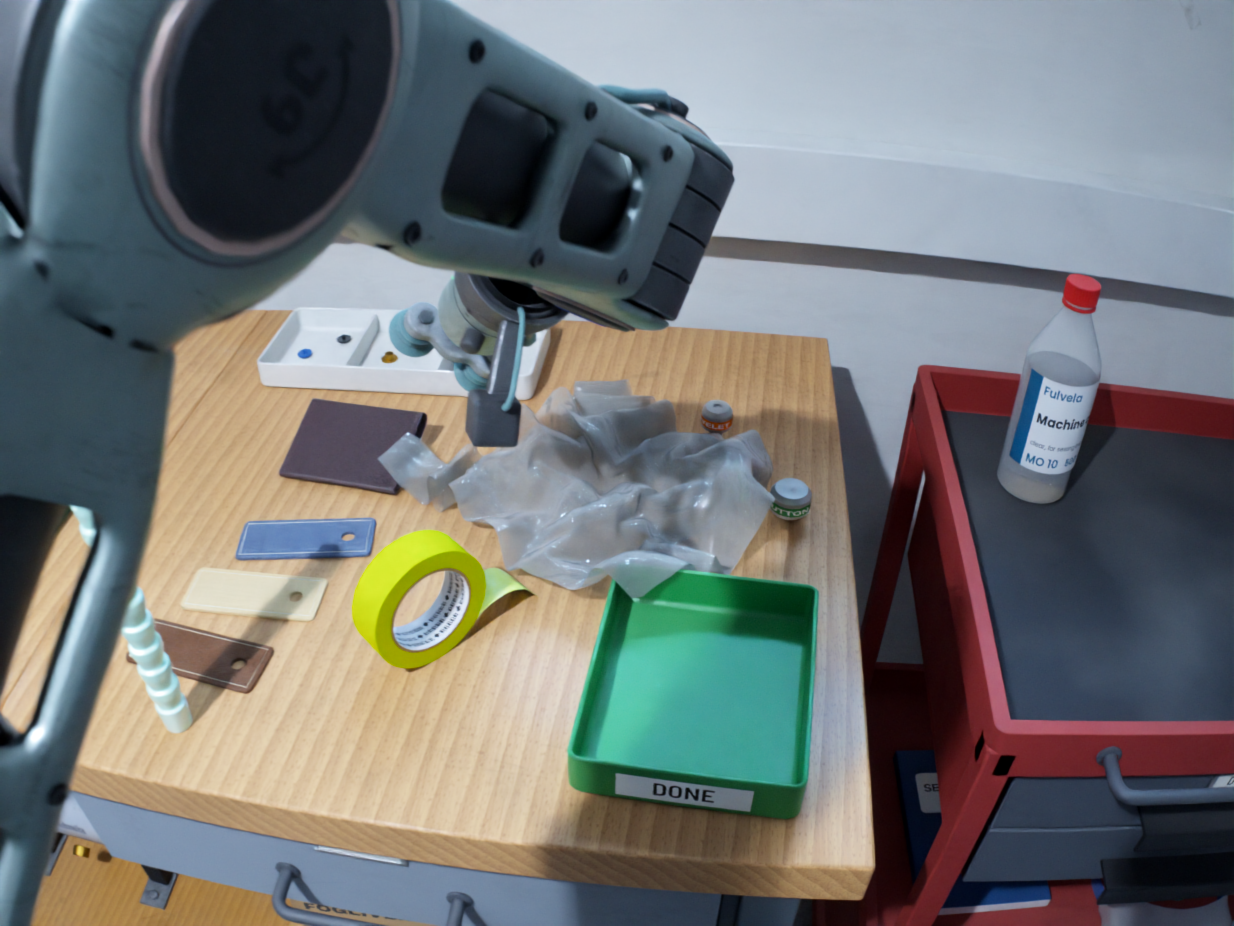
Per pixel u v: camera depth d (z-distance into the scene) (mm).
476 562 659
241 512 793
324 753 610
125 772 586
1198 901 933
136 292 153
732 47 913
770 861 555
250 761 601
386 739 621
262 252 171
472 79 226
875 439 1171
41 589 714
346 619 703
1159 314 1021
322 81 160
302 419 851
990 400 946
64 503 161
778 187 948
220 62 139
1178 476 879
